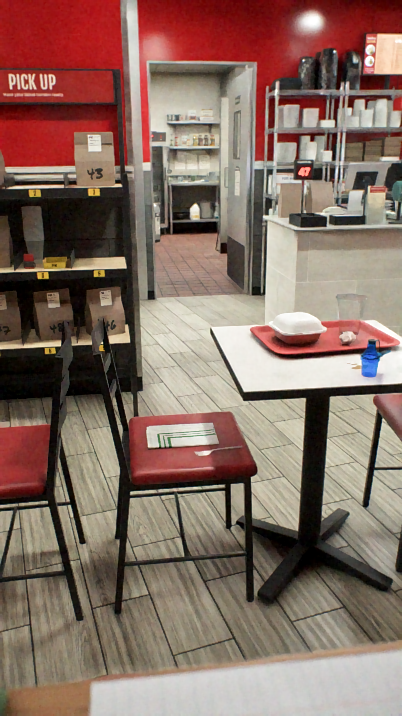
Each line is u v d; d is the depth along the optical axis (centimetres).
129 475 163.6
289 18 503.8
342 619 173.0
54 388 149.7
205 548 205.1
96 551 204.1
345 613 175.3
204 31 497.8
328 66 489.0
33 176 297.1
